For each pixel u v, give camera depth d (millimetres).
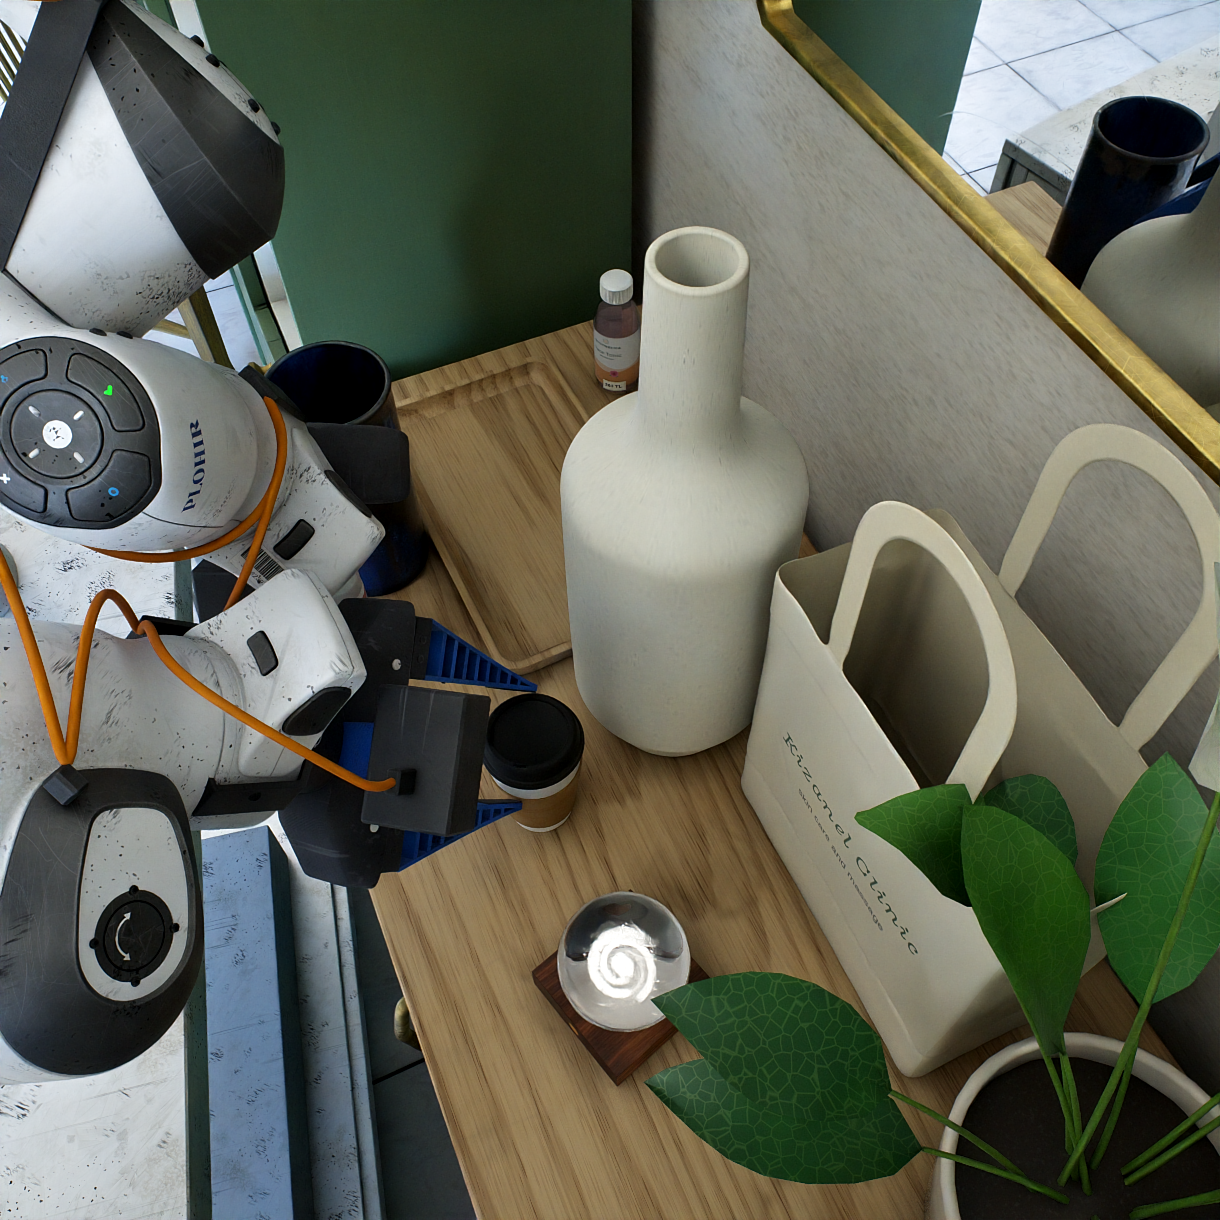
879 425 821
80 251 449
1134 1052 521
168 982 434
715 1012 467
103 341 419
